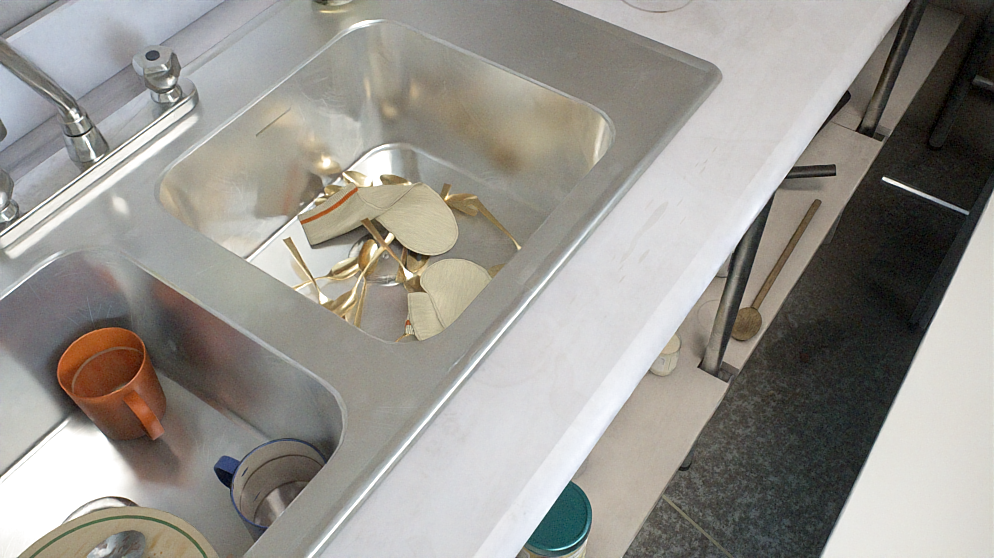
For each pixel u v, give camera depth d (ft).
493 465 2.304
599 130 3.152
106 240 2.769
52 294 2.788
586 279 2.675
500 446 2.338
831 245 6.643
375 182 3.707
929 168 7.125
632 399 4.613
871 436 5.672
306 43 3.359
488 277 3.354
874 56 6.296
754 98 3.166
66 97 2.702
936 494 2.582
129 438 2.966
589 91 3.178
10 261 2.720
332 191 3.659
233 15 3.492
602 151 3.170
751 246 3.948
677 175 2.937
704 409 4.574
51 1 3.004
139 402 2.774
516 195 3.640
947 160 7.178
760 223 3.837
